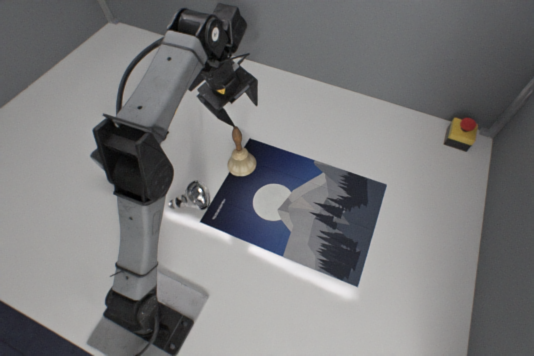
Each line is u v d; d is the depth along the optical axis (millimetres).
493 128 927
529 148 718
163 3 1103
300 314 699
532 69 776
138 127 434
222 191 863
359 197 853
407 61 896
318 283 734
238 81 671
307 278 741
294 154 928
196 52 488
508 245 655
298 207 837
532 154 696
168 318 675
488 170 898
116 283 557
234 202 846
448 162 912
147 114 444
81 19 1172
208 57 530
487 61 804
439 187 869
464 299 714
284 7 923
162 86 463
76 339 673
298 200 848
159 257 767
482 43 776
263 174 892
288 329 683
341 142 951
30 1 1003
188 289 716
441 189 865
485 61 806
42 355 1316
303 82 1089
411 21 805
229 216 824
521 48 749
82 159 922
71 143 953
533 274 546
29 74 1073
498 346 567
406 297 717
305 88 1073
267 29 1009
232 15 578
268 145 945
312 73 1076
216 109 665
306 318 695
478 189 865
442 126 984
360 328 684
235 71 681
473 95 893
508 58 778
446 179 882
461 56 821
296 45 1012
